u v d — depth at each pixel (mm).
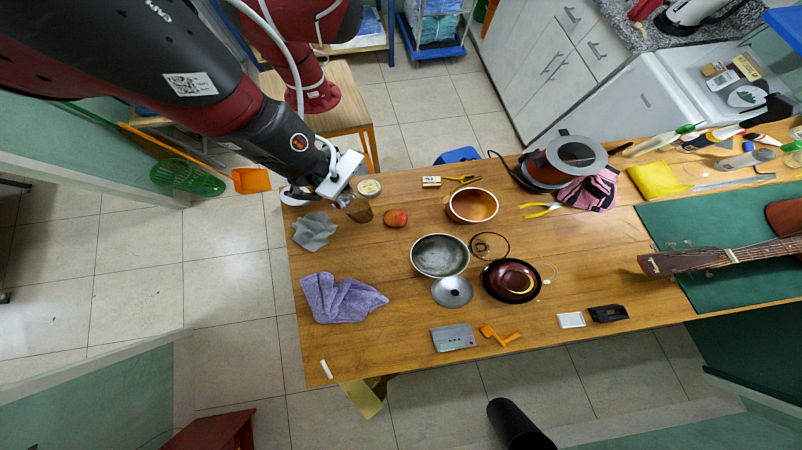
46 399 751
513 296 485
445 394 1233
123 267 1414
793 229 580
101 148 1099
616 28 870
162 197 1342
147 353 1065
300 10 398
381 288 571
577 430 1156
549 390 1241
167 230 1480
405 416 1205
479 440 1178
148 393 1028
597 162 511
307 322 548
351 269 584
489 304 561
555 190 617
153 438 921
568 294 569
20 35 104
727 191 645
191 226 1488
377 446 1168
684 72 796
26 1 93
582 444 1078
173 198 1412
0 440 654
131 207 1523
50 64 123
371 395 951
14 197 1539
